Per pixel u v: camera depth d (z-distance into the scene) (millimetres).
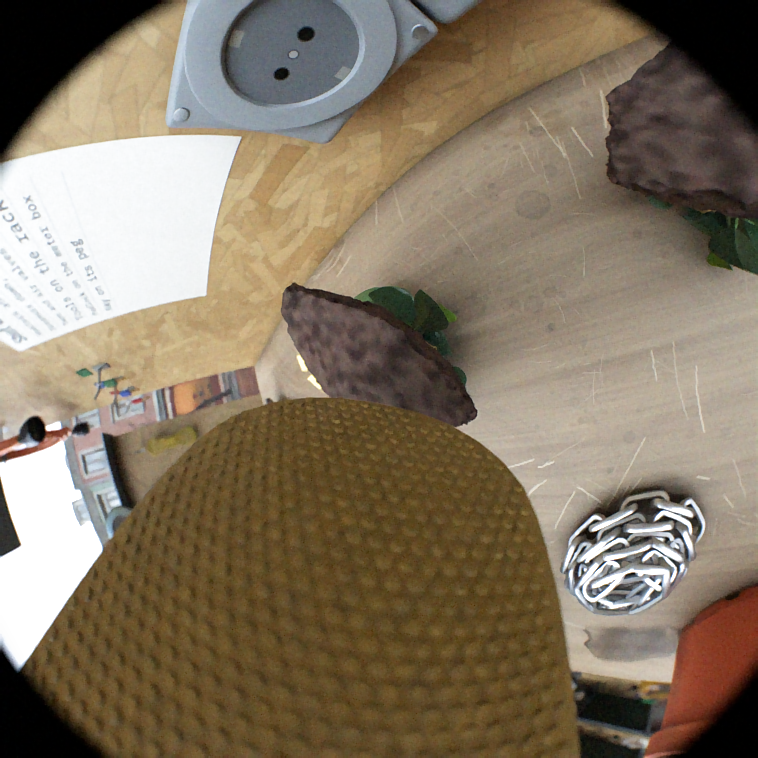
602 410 104
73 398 183
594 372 104
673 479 66
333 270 256
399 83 54
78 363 140
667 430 70
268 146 83
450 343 174
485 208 120
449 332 172
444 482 60
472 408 97
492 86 50
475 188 118
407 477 60
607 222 69
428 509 52
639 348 79
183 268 159
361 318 102
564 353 116
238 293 260
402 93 63
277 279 271
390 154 124
